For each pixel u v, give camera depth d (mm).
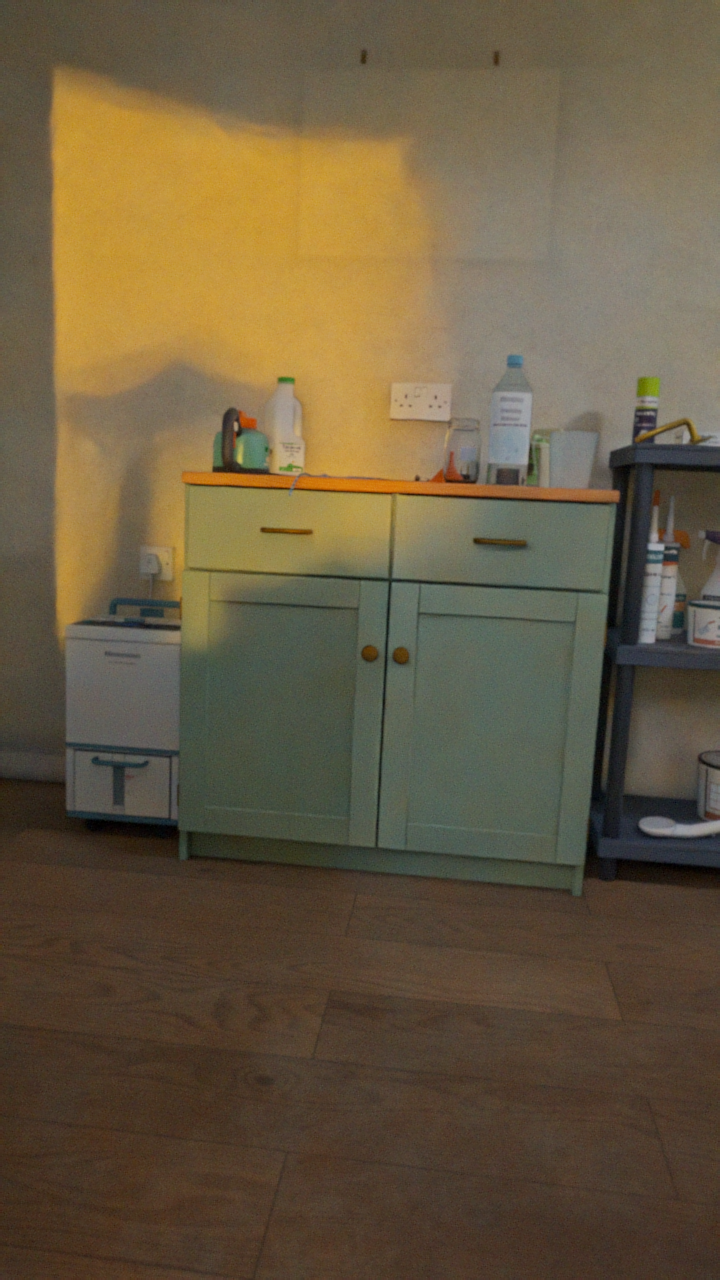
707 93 2057
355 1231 1017
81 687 2053
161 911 1760
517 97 2103
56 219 2267
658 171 2093
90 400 2326
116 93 2205
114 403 2320
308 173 2181
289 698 1910
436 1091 1263
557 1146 1166
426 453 2249
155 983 1504
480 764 1885
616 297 2144
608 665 2203
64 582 2408
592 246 2133
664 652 1897
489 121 2118
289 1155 1128
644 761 2302
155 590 2382
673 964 1647
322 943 1664
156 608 2389
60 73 2213
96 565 2391
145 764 2039
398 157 2153
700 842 1983
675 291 2127
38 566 2409
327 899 1845
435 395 2199
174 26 2166
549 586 1807
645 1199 1084
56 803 2322
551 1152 1155
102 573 2392
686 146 2078
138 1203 1042
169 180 2221
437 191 2154
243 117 2179
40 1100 1207
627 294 2140
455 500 1802
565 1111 1234
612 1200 1080
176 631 2012
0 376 2344
